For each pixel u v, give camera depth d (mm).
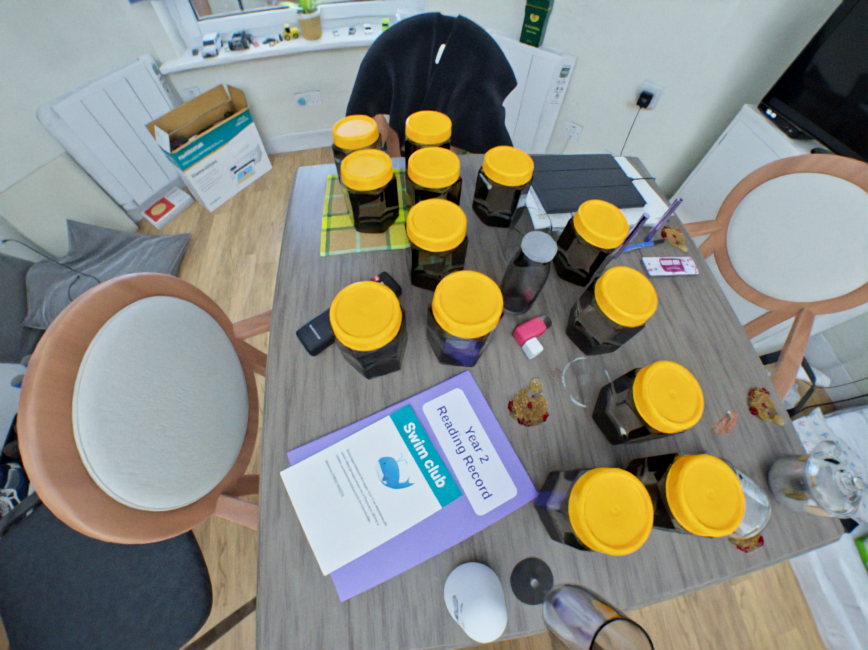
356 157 547
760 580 917
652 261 612
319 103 1711
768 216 717
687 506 299
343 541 393
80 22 1041
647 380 366
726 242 834
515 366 521
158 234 1623
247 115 1540
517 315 564
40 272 1172
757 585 910
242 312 1402
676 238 657
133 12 1156
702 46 958
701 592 911
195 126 1501
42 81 1045
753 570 380
